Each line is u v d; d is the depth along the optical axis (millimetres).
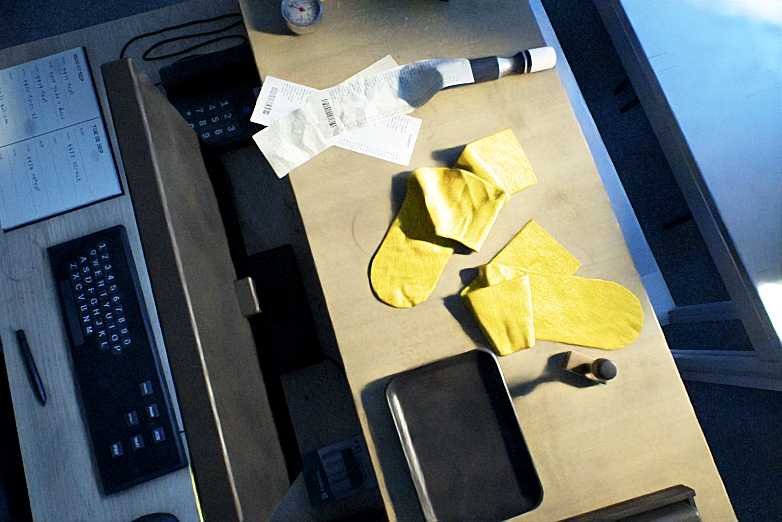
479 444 575
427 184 611
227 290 600
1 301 868
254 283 652
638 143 1711
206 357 463
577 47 1771
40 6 1771
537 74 660
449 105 651
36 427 833
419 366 593
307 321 854
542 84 658
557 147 643
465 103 652
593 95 1739
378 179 632
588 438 581
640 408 588
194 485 437
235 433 478
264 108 646
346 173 633
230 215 737
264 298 686
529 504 557
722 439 1546
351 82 653
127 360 835
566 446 580
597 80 1749
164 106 571
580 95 1588
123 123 493
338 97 648
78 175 897
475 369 589
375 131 641
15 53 948
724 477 1527
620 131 1718
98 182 895
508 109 651
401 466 574
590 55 1766
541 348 599
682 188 684
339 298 606
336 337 598
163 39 957
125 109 495
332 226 621
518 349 588
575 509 568
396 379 577
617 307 606
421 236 617
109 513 811
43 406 838
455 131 645
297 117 643
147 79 539
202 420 445
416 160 637
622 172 1692
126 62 504
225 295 585
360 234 620
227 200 748
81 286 856
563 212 628
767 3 681
